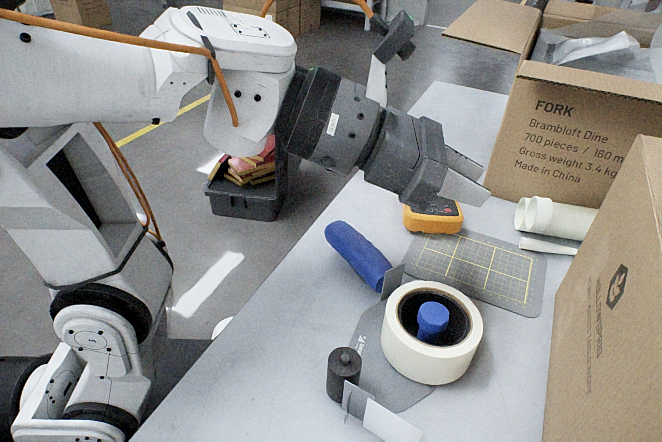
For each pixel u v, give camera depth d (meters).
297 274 0.551
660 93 0.473
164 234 1.725
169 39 0.326
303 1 3.846
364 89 0.399
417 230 0.611
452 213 0.605
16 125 0.297
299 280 0.543
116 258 0.593
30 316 1.383
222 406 0.410
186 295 1.482
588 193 0.640
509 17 0.721
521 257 0.595
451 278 0.556
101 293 0.600
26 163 0.511
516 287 0.549
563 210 0.608
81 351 0.631
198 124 2.489
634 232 0.332
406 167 0.398
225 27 0.349
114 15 4.224
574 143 0.609
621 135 0.577
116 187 0.616
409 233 0.627
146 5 4.593
